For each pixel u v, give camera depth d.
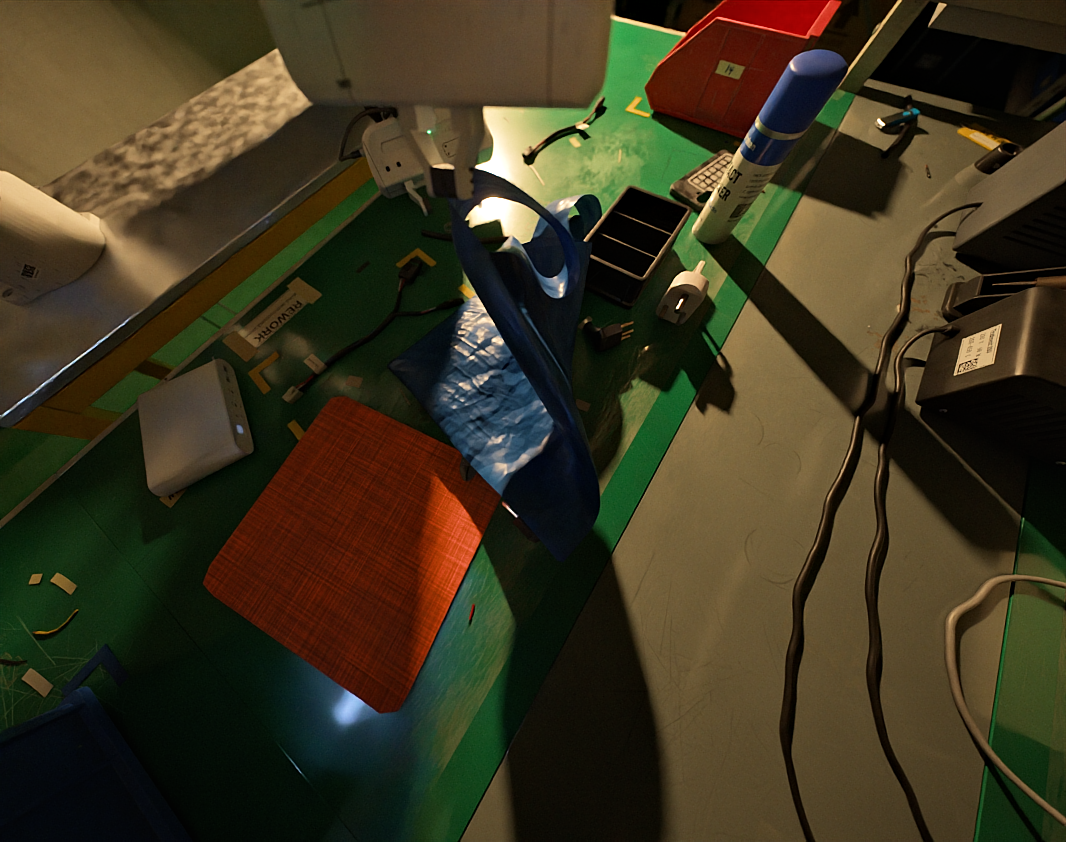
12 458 1.258
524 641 0.296
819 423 0.357
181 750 0.279
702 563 0.313
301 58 0.170
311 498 0.351
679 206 0.405
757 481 0.338
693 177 0.494
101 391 0.425
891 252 0.438
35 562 0.343
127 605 0.323
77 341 0.397
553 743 0.270
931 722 0.263
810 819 0.246
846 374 0.377
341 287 0.462
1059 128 0.379
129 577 0.333
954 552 0.306
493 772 0.264
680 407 0.371
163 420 0.367
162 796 0.264
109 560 0.340
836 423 0.356
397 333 0.428
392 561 0.324
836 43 1.531
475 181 0.223
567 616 0.301
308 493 0.353
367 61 0.161
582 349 0.405
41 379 0.379
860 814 0.246
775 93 0.310
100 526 0.354
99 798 0.248
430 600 0.309
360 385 0.402
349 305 0.449
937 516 0.318
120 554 0.342
